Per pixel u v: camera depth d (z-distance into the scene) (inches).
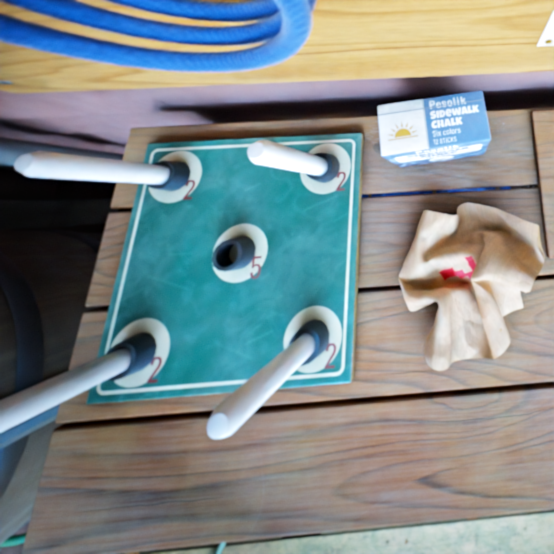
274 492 13.07
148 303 14.47
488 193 16.73
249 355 14.00
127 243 15.15
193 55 6.24
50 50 5.29
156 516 12.76
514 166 17.18
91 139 25.28
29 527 12.56
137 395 13.49
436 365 12.78
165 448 13.38
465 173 17.00
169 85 11.96
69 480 13.00
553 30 9.60
